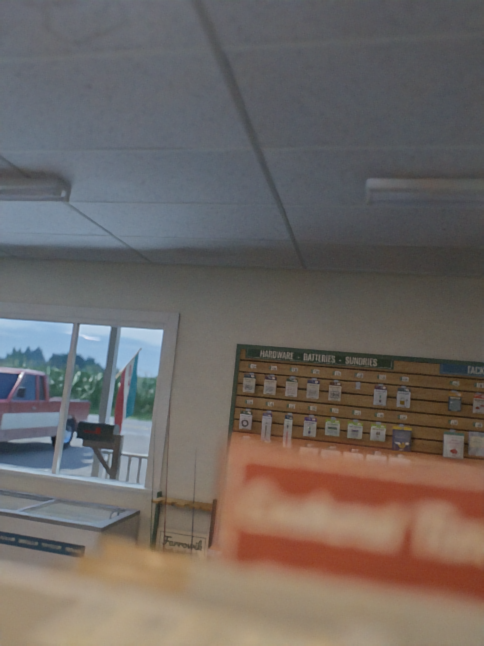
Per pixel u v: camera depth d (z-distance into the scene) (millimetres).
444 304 3688
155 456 3942
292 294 3930
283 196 2586
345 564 510
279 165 2250
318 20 1380
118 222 3256
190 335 4049
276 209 2771
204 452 3884
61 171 2546
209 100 1805
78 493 4041
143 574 715
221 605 516
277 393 3805
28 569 3334
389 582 498
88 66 1679
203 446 3893
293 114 1841
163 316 4104
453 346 3632
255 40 1480
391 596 495
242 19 1403
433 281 3728
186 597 694
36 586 558
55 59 1655
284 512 533
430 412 3566
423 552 499
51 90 1840
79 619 446
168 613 476
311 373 3776
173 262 4133
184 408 3969
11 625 557
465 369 3555
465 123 1792
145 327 4168
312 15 1364
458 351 3620
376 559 506
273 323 3926
